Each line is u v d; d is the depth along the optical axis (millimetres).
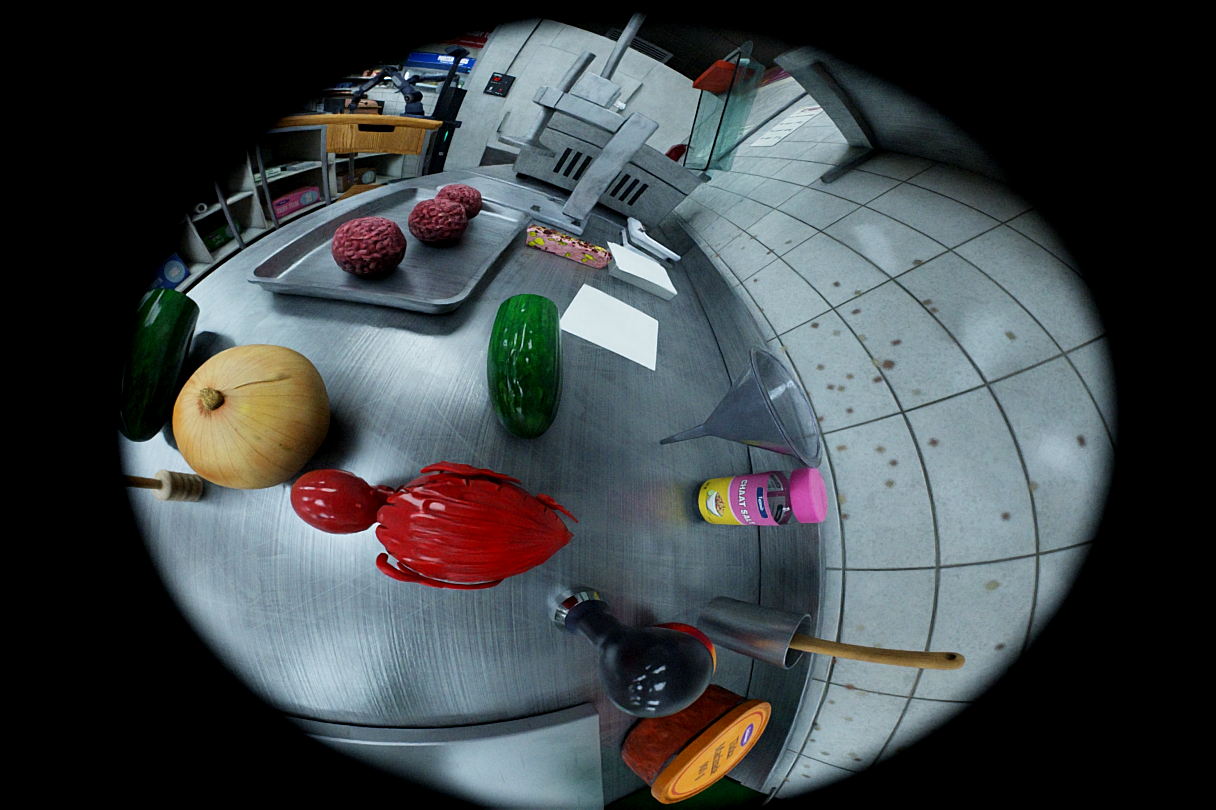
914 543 112
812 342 264
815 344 260
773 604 188
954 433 109
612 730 60
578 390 193
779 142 253
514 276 207
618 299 287
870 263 180
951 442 110
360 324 110
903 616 80
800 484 134
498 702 54
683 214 660
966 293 84
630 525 167
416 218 119
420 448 114
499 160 1098
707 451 252
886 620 90
